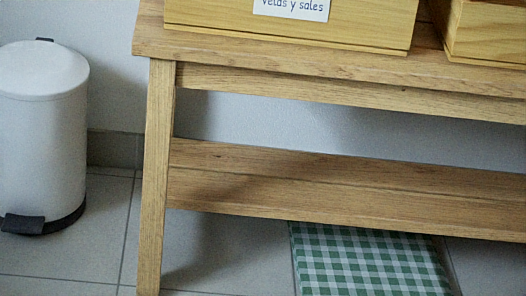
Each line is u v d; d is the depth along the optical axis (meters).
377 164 1.853
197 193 1.688
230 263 1.773
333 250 1.815
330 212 1.694
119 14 1.842
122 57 1.884
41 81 1.649
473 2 1.461
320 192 1.744
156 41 1.429
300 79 1.484
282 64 1.443
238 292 1.707
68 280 1.672
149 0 1.551
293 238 1.832
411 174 1.839
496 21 1.475
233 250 1.807
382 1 1.454
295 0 1.448
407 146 1.997
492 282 1.833
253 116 1.953
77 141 1.737
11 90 1.630
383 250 1.836
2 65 1.667
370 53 1.496
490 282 1.832
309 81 1.486
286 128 1.969
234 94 1.929
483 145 2.002
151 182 1.548
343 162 1.842
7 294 1.621
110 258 1.738
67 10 1.835
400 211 1.727
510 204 1.797
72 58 1.726
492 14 1.470
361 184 1.787
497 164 2.024
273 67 1.444
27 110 1.645
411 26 1.475
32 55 1.701
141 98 1.927
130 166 1.985
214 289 1.705
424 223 1.708
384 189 1.793
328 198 1.731
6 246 1.726
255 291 1.715
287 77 1.482
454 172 1.867
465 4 1.461
